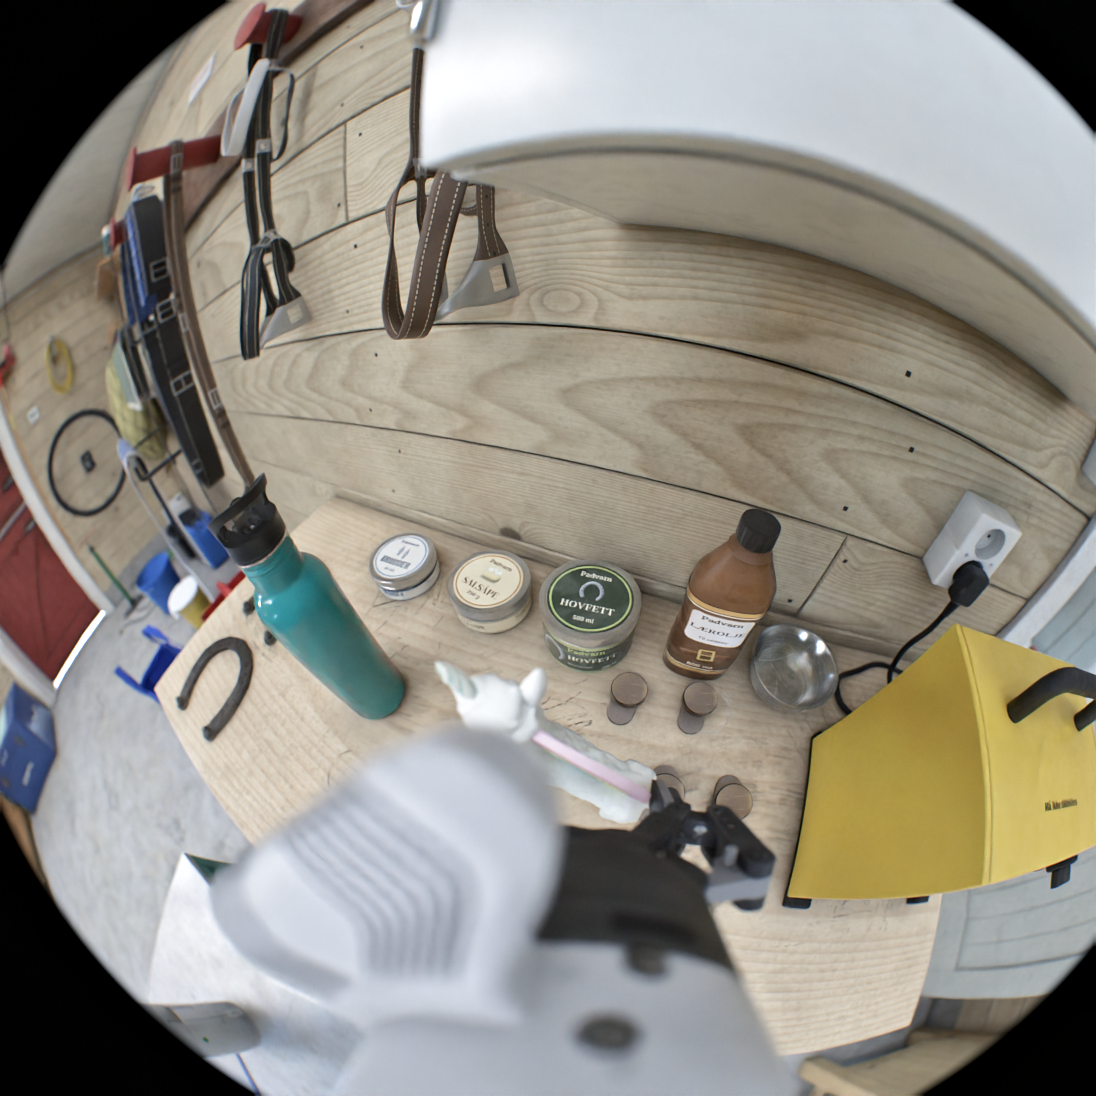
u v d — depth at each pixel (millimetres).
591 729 341
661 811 137
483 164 73
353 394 430
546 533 474
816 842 201
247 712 292
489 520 497
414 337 234
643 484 374
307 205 241
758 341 245
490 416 383
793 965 138
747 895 81
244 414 586
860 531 310
